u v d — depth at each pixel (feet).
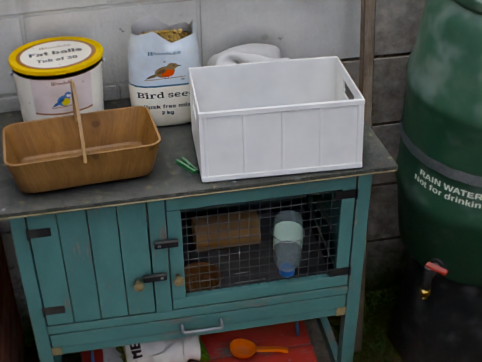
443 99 6.722
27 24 7.126
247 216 7.988
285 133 6.196
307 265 7.905
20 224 6.342
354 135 6.277
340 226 6.941
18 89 6.794
